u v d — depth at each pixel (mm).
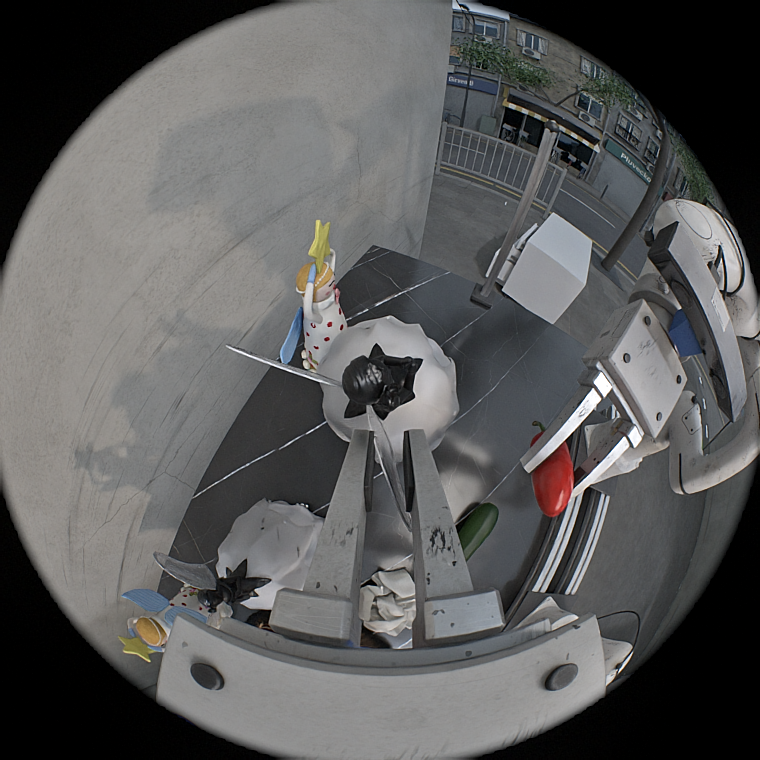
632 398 97
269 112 237
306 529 307
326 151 446
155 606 141
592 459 127
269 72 138
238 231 403
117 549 265
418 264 637
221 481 394
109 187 95
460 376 497
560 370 511
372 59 229
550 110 124
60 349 129
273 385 481
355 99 353
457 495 400
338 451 431
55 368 123
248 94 164
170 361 397
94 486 225
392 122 539
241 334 582
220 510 370
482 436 445
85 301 159
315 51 132
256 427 443
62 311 115
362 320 549
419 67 339
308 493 398
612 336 110
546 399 478
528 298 1487
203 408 551
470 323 555
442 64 364
